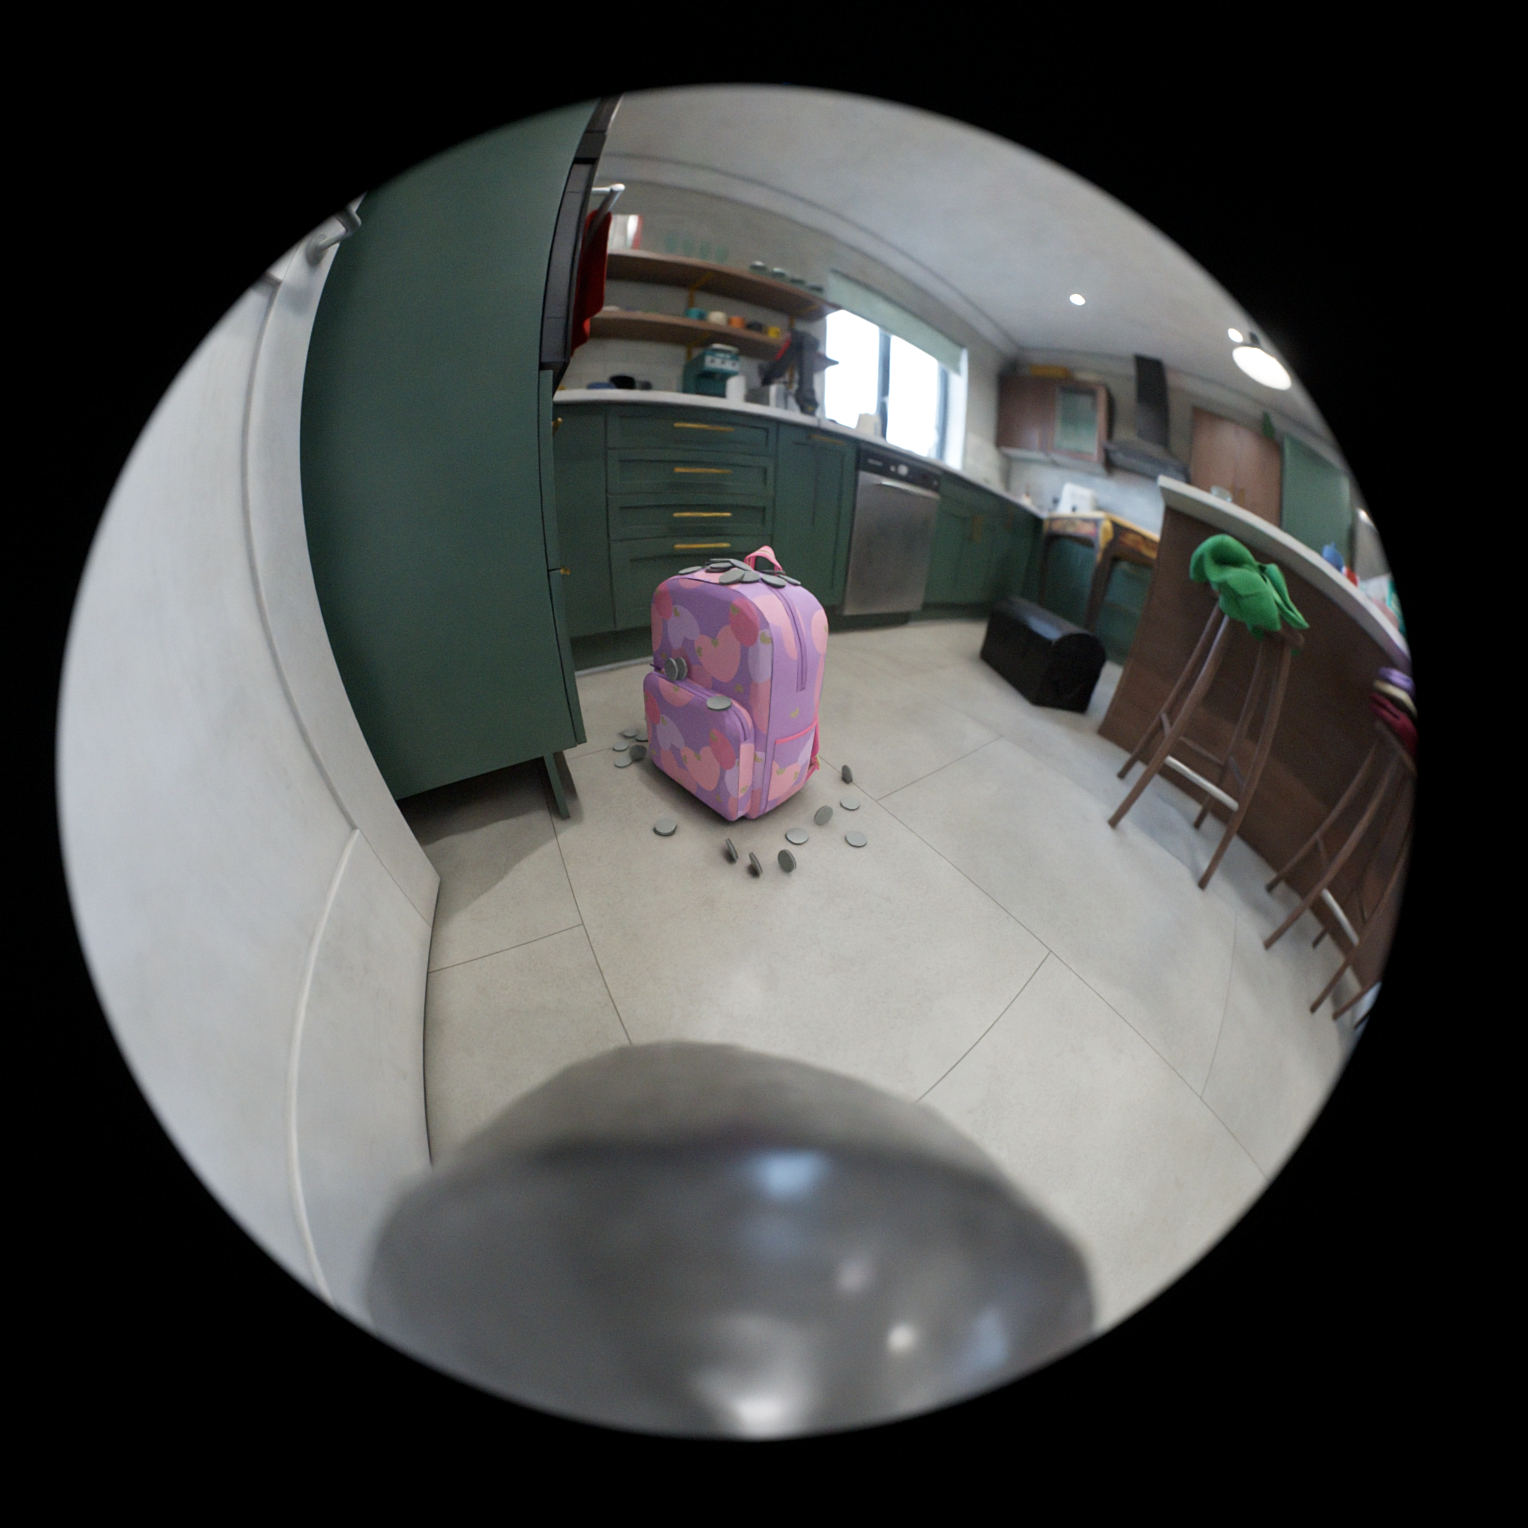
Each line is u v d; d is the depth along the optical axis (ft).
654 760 2.743
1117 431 4.855
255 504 0.453
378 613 1.267
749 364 4.317
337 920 0.891
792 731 2.113
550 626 1.767
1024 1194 0.176
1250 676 1.739
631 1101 0.390
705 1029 1.408
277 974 0.531
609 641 4.288
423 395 0.863
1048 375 5.126
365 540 1.073
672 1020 1.432
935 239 2.351
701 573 2.004
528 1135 0.283
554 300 0.873
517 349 0.946
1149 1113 0.693
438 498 1.174
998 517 6.226
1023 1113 0.962
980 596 7.192
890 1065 1.255
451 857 2.041
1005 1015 1.361
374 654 1.338
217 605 0.419
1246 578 0.918
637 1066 0.580
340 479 0.853
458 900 1.801
